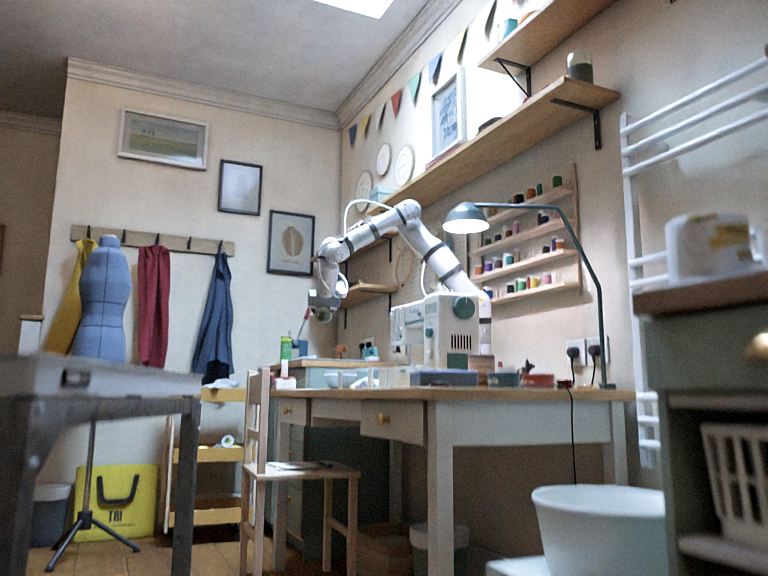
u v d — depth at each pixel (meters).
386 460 2.977
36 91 3.873
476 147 2.243
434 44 3.033
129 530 3.157
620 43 1.881
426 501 2.742
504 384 1.578
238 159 3.874
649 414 1.597
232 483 3.556
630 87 1.830
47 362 0.843
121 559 2.758
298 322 3.872
